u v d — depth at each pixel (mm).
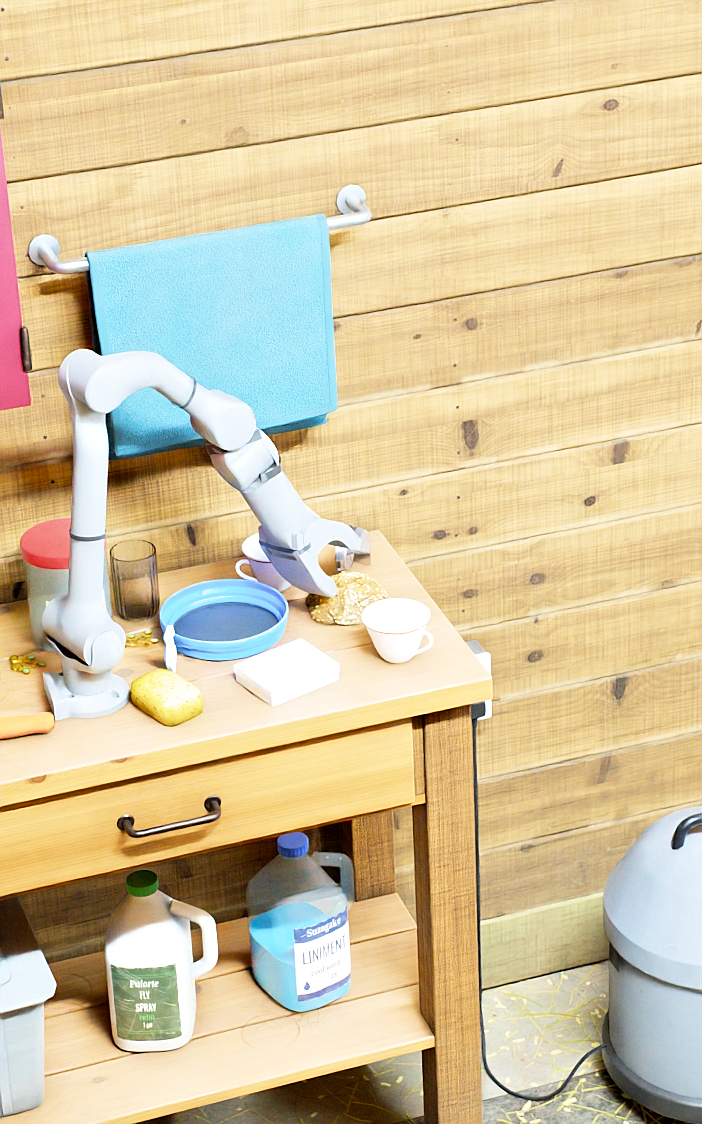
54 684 3712
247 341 3807
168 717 3648
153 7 3662
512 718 4367
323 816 3765
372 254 3924
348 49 3776
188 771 3661
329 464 4054
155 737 3636
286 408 3861
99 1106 3922
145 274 3723
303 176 3837
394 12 3775
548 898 4553
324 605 3880
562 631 4323
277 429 3935
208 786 3682
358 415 4034
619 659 4383
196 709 3668
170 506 3998
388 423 4056
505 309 4036
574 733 4420
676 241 4077
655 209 4042
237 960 4206
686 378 4190
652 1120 4305
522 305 4042
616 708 4425
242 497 4031
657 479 4255
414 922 4272
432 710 3727
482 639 4281
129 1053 4024
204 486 4002
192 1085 3953
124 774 3612
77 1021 4093
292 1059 3994
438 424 4084
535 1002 4570
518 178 3947
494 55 3850
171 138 3749
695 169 4036
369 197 3884
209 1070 3980
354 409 4027
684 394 4202
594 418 4168
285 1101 4380
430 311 3997
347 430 4039
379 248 3923
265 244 3762
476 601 4245
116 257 3703
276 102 3775
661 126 3986
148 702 3667
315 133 3816
